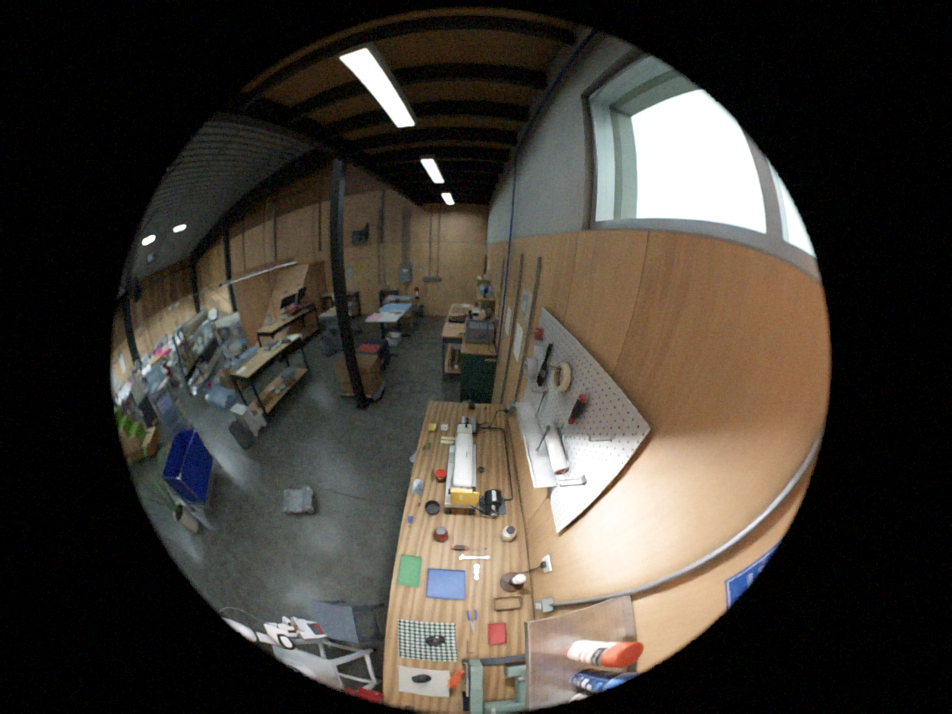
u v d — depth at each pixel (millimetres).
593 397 607
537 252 1269
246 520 1128
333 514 1672
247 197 4017
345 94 510
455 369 4081
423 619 542
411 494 1273
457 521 1131
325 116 791
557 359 913
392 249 6209
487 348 3038
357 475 2181
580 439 653
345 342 2657
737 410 158
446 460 1556
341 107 746
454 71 503
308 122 733
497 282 3233
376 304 7098
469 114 1074
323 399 3274
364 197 5268
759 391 116
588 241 654
